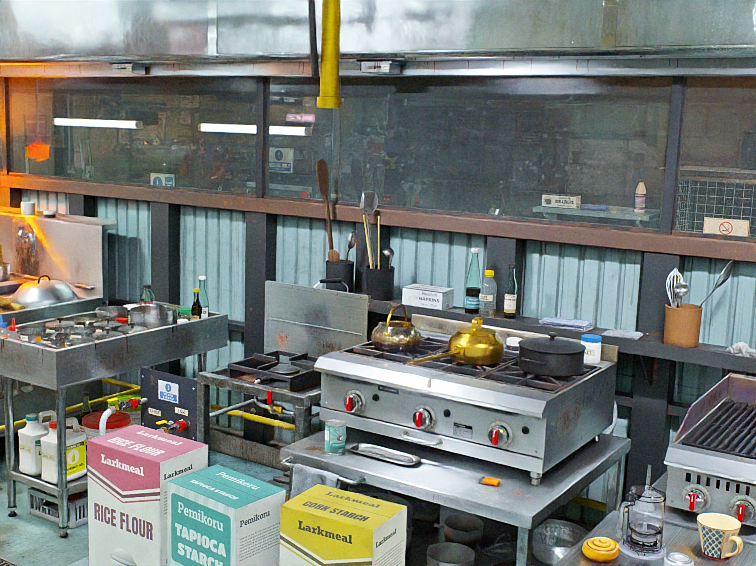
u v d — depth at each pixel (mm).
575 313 4090
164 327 4400
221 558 891
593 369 3555
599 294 4028
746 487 2729
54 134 9413
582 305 4063
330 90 1631
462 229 4225
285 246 4942
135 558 991
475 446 3258
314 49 1625
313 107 7628
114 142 8954
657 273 3777
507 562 3559
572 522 4176
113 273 5683
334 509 876
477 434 3255
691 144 6028
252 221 4913
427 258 4462
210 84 8205
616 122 6278
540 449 3129
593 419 3494
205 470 962
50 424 4129
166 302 5334
